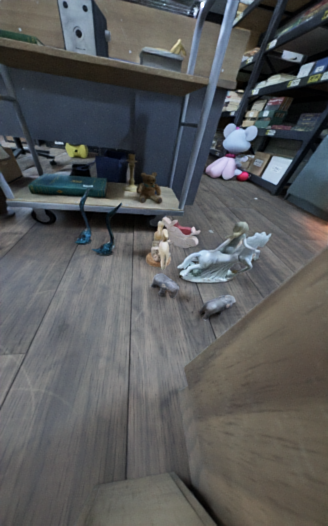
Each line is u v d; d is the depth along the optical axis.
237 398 0.164
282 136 1.809
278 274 0.799
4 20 0.664
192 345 0.493
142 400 0.384
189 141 1.040
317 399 0.094
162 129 0.984
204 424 0.232
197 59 0.782
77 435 0.331
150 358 0.454
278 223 1.284
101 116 0.929
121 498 0.232
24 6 0.646
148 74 0.517
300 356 0.104
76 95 0.861
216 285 0.696
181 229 0.813
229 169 2.125
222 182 2.115
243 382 0.156
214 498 0.200
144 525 0.171
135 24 0.697
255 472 0.138
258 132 2.167
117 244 0.841
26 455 0.306
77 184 0.868
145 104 0.898
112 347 0.464
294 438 0.107
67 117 0.920
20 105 0.871
